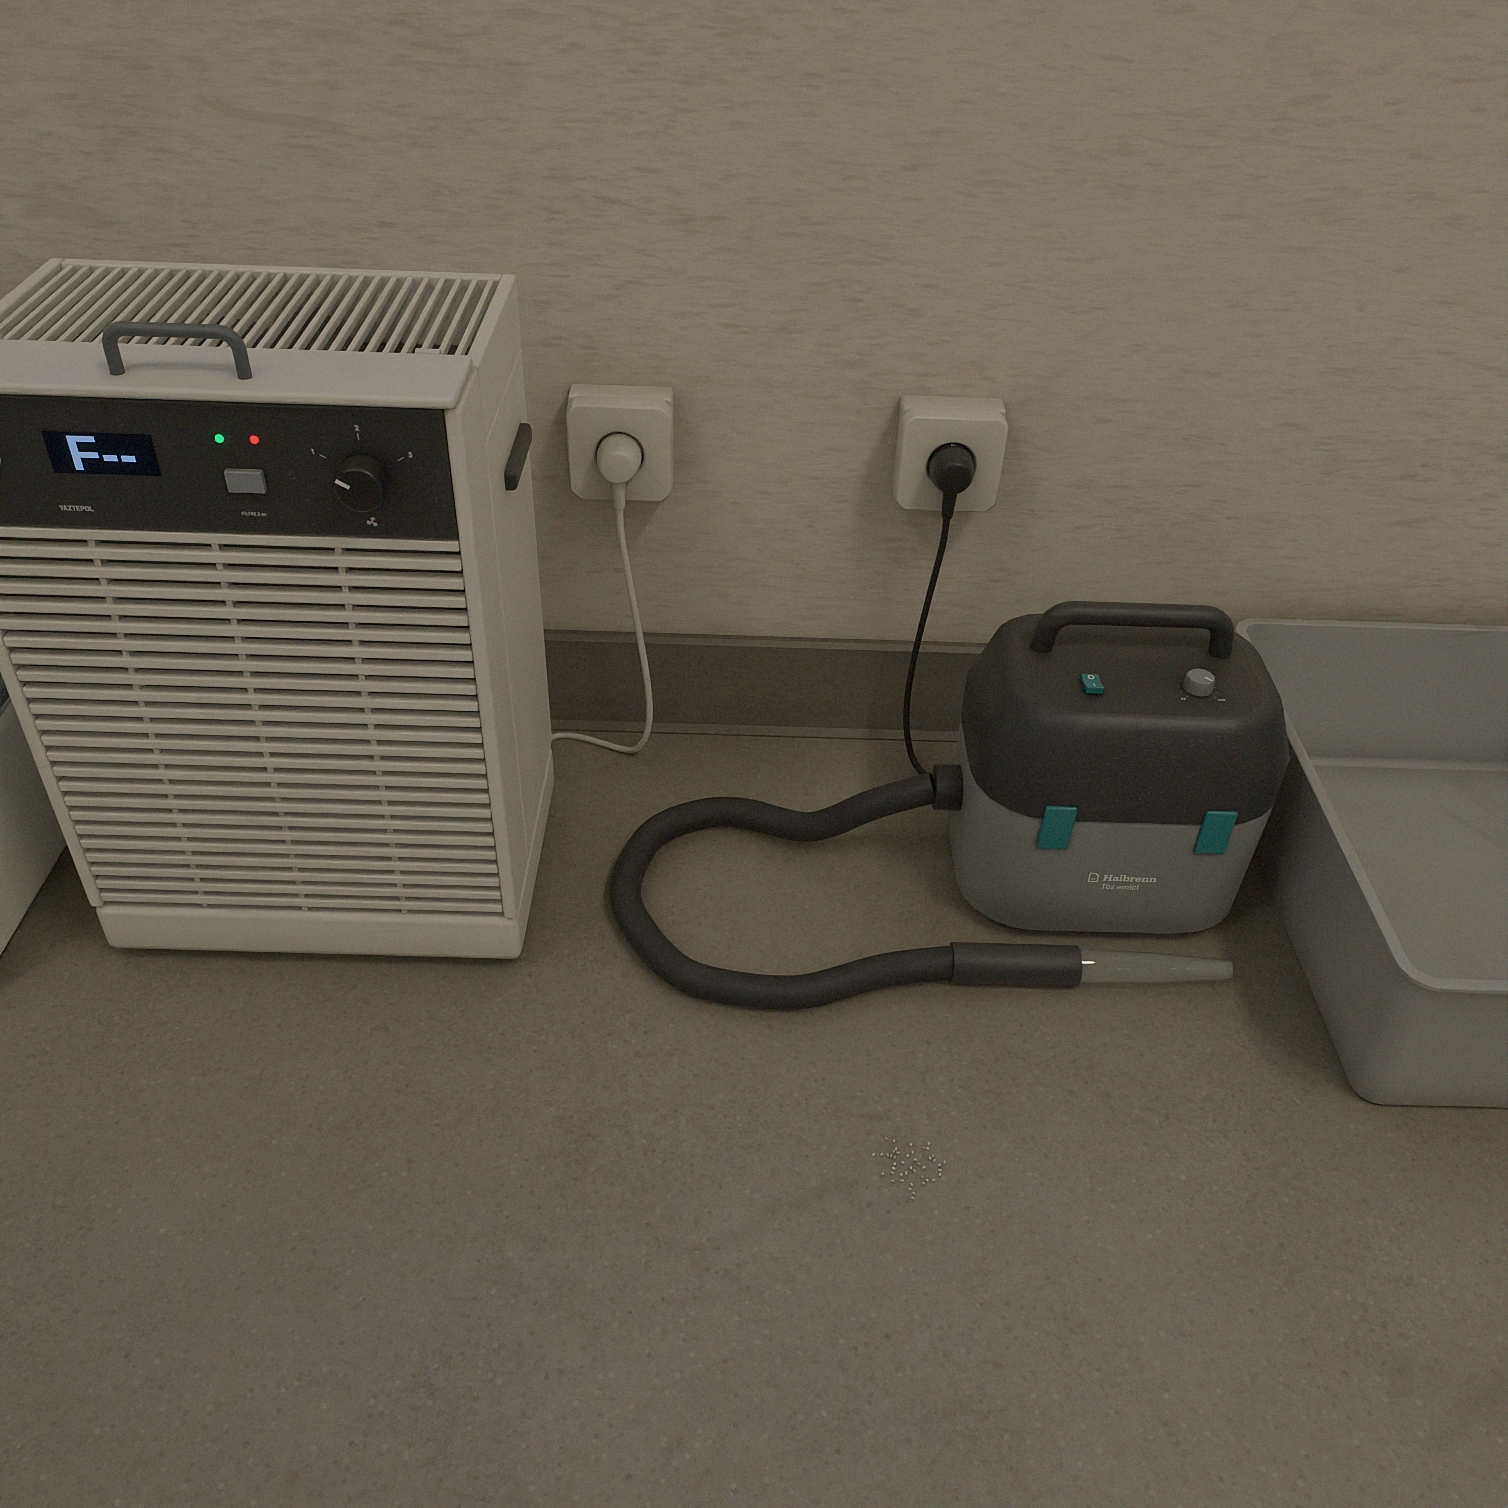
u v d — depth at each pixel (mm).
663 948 1053
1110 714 986
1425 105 972
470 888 1010
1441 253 1038
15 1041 994
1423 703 1262
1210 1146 957
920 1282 869
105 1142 930
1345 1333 852
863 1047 1016
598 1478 769
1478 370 1096
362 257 1045
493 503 877
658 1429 792
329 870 1001
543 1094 973
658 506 1178
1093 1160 945
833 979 1034
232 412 768
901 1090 986
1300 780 1076
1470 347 1084
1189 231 1029
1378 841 1212
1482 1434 805
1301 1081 1005
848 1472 776
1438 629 1218
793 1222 900
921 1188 923
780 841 1191
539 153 997
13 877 1051
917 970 1049
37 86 971
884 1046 1017
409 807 957
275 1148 931
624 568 1147
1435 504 1172
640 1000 1044
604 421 1083
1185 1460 788
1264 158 996
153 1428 783
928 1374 822
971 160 998
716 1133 952
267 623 866
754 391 1112
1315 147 991
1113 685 1014
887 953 1058
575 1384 811
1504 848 1211
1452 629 1218
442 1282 858
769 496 1172
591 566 1217
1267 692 1016
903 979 1050
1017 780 1006
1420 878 1176
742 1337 837
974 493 1121
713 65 959
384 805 957
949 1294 863
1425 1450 797
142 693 895
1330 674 1245
